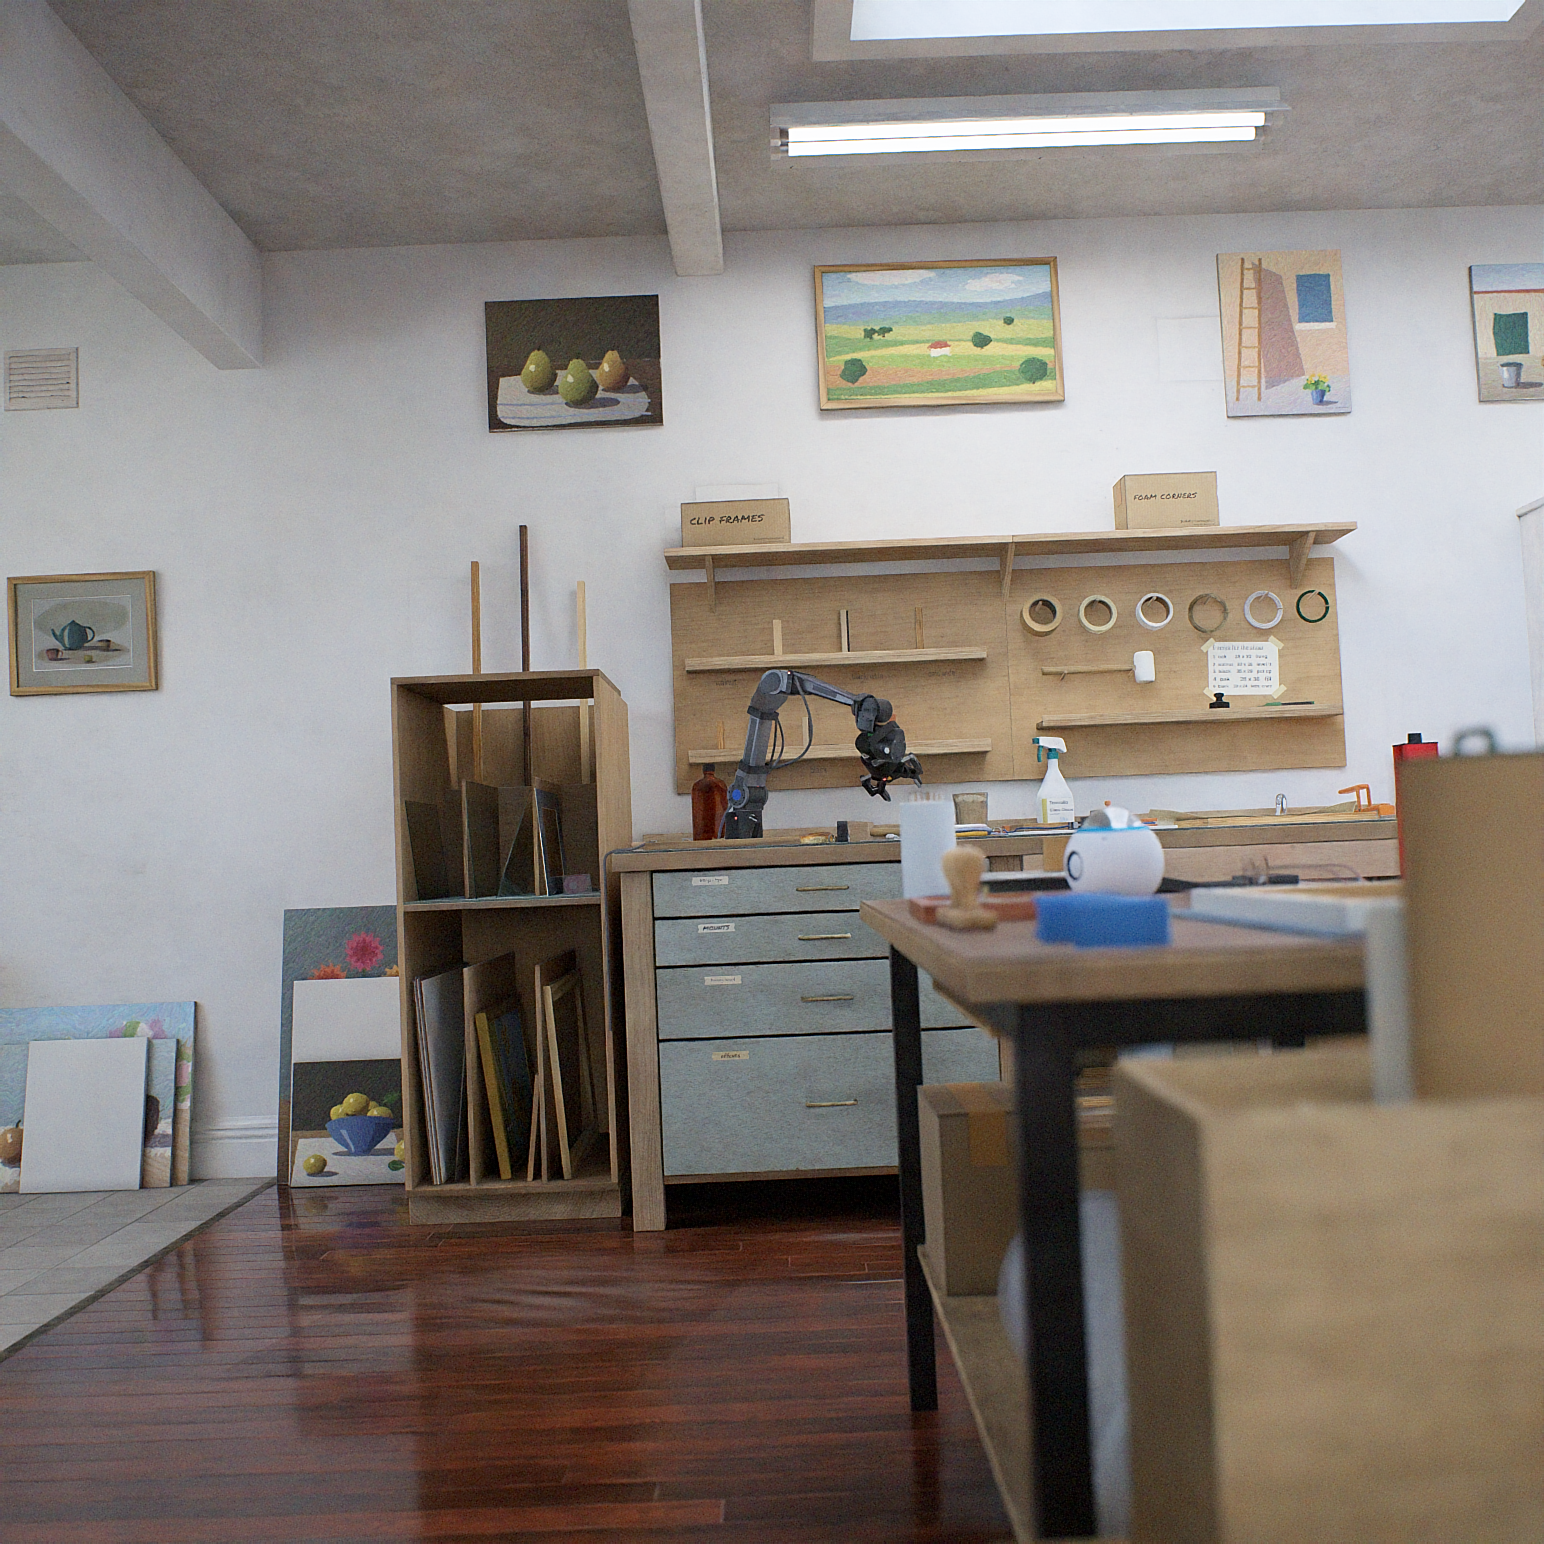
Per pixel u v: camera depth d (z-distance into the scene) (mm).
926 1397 2176
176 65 3226
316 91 3366
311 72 3284
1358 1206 701
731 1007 3314
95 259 3414
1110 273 4235
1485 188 4132
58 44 3007
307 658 4169
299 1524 1872
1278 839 3326
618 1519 1854
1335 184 4076
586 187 3917
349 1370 2453
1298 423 4213
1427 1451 695
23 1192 3948
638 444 4204
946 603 4165
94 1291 2982
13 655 4142
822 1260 3011
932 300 4196
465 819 3532
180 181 3641
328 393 4209
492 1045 3590
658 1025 3314
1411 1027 768
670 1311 2711
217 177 3759
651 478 4199
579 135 3633
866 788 3386
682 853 3320
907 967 2209
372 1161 3927
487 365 4193
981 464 4204
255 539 4187
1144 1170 823
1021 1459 1401
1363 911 1067
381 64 3266
